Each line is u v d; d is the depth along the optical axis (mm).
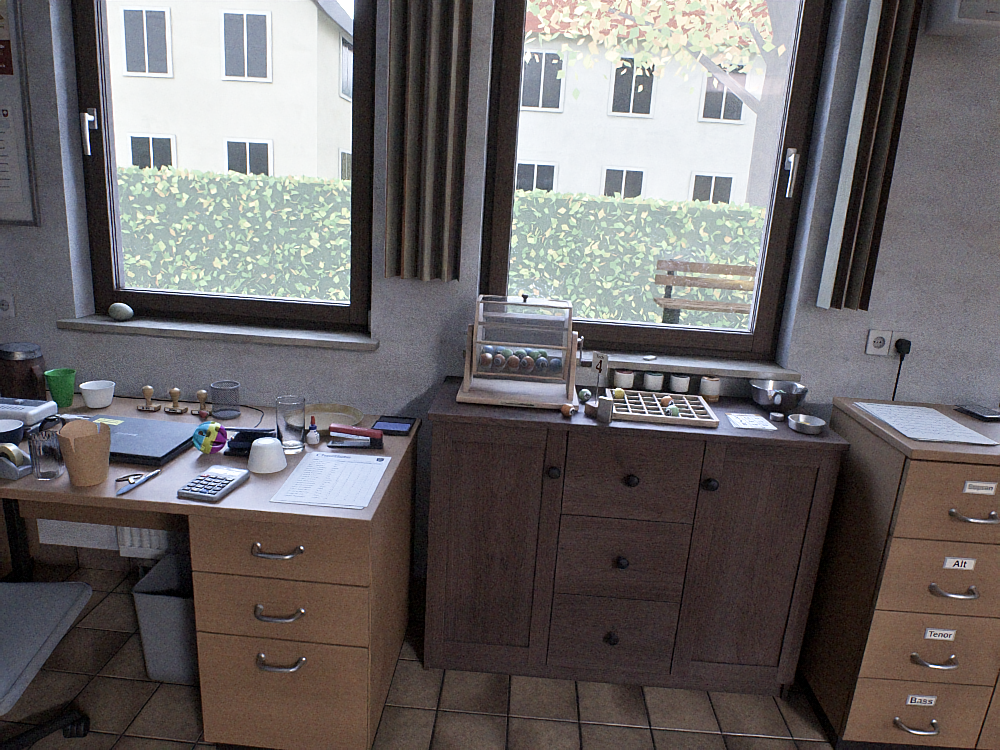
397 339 2205
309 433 1844
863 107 1855
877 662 1723
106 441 1517
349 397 2264
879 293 2087
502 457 1871
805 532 1877
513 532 1927
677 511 1876
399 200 2055
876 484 1720
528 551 1940
